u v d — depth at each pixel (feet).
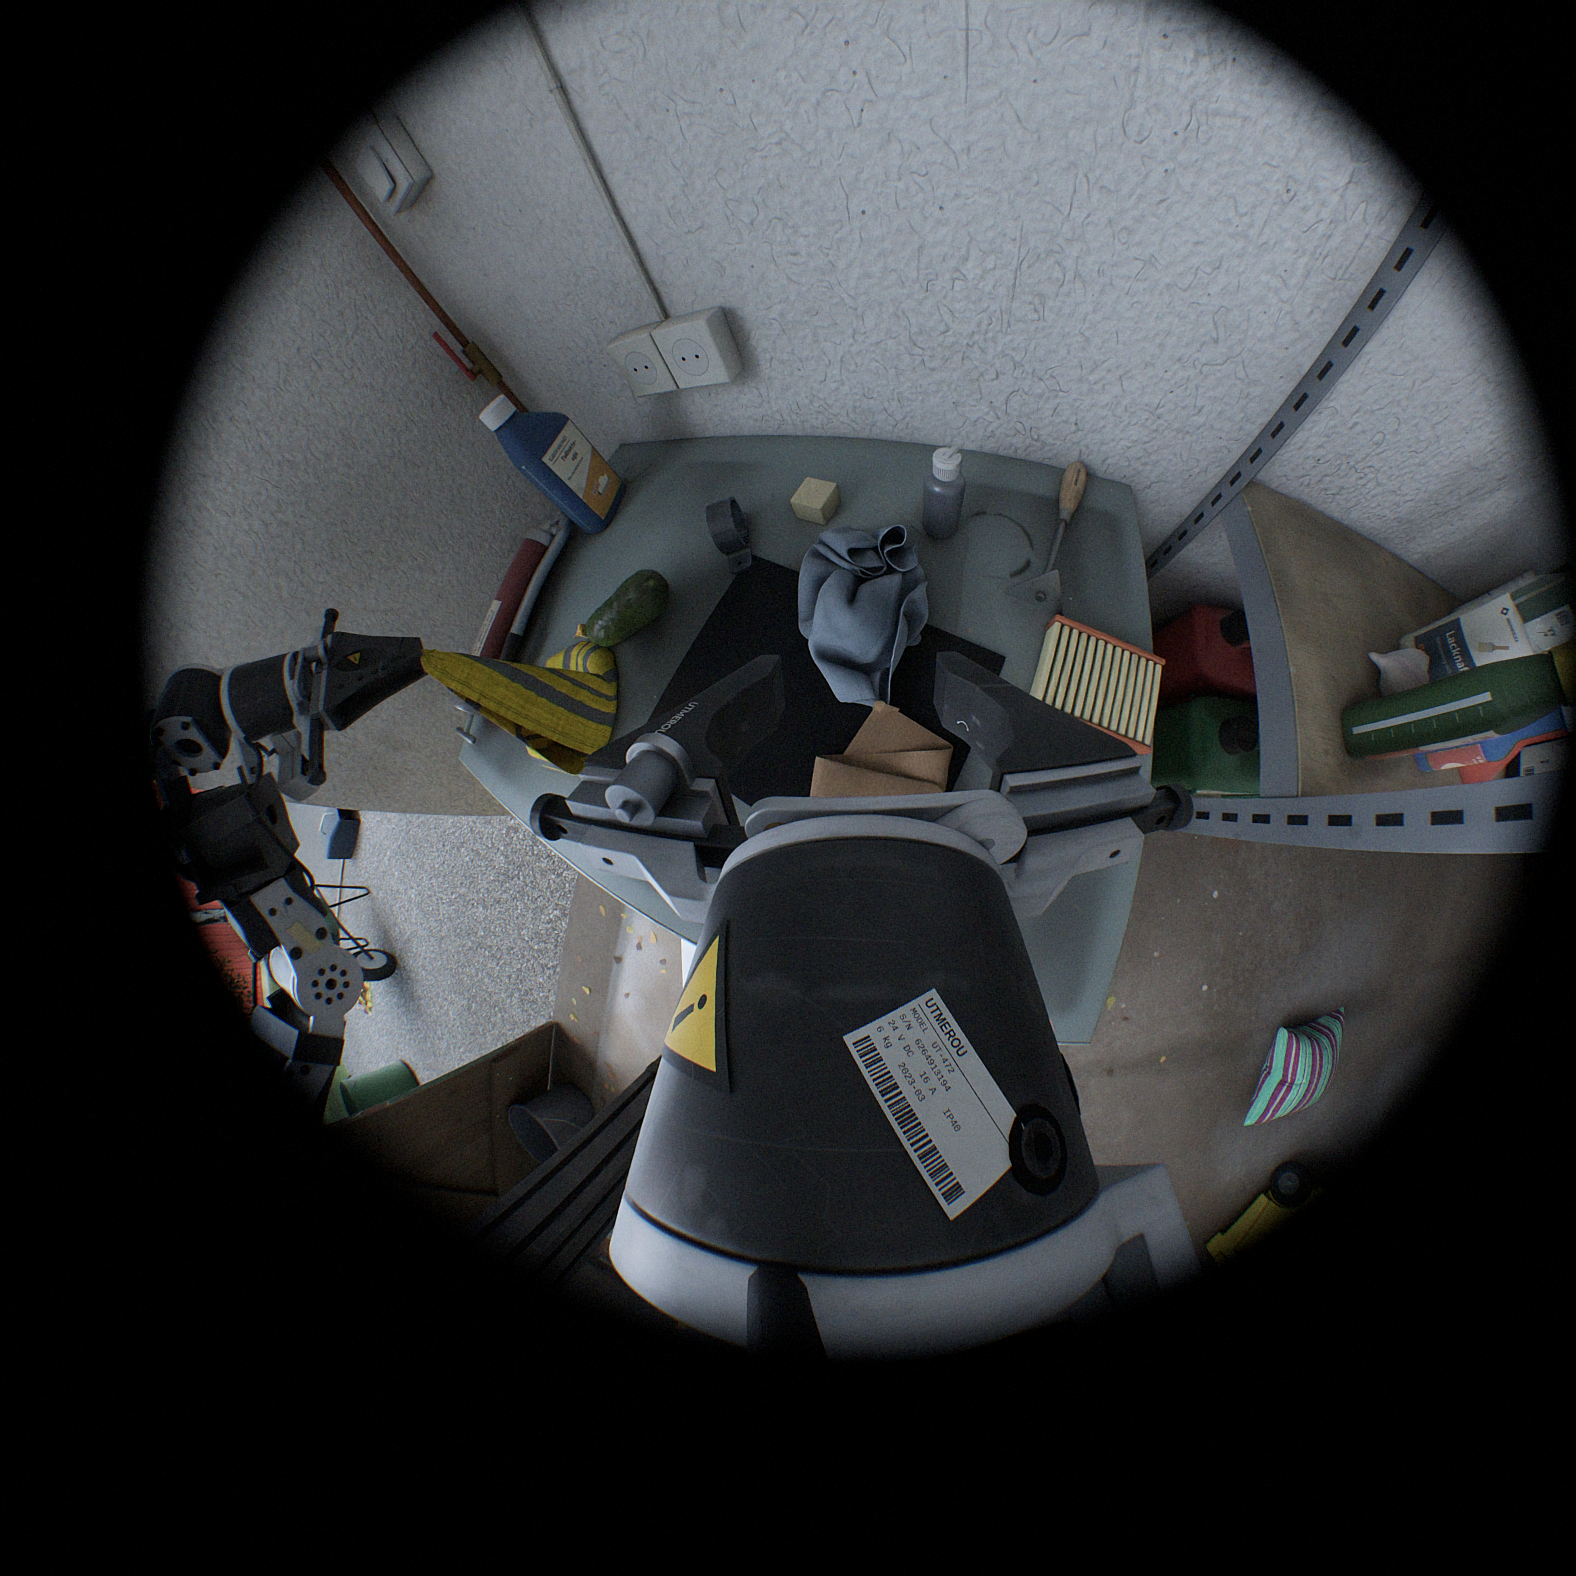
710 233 0.684
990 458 1.285
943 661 0.461
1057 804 0.224
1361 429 0.453
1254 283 0.380
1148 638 0.938
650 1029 2.490
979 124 0.340
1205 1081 1.376
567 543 1.448
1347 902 1.678
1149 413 0.884
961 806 0.178
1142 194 0.353
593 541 1.413
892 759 0.885
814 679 1.018
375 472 0.775
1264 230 0.261
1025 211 0.505
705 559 1.256
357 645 0.416
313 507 0.527
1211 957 2.081
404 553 1.023
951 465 0.879
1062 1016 0.577
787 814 0.182
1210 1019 1.749
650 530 1.369
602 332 1.036
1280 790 0.549
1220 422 0.771
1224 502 0.923
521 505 1.664
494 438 1.351
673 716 0.334
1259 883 2.250
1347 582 0.645
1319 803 0.417
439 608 1.272
